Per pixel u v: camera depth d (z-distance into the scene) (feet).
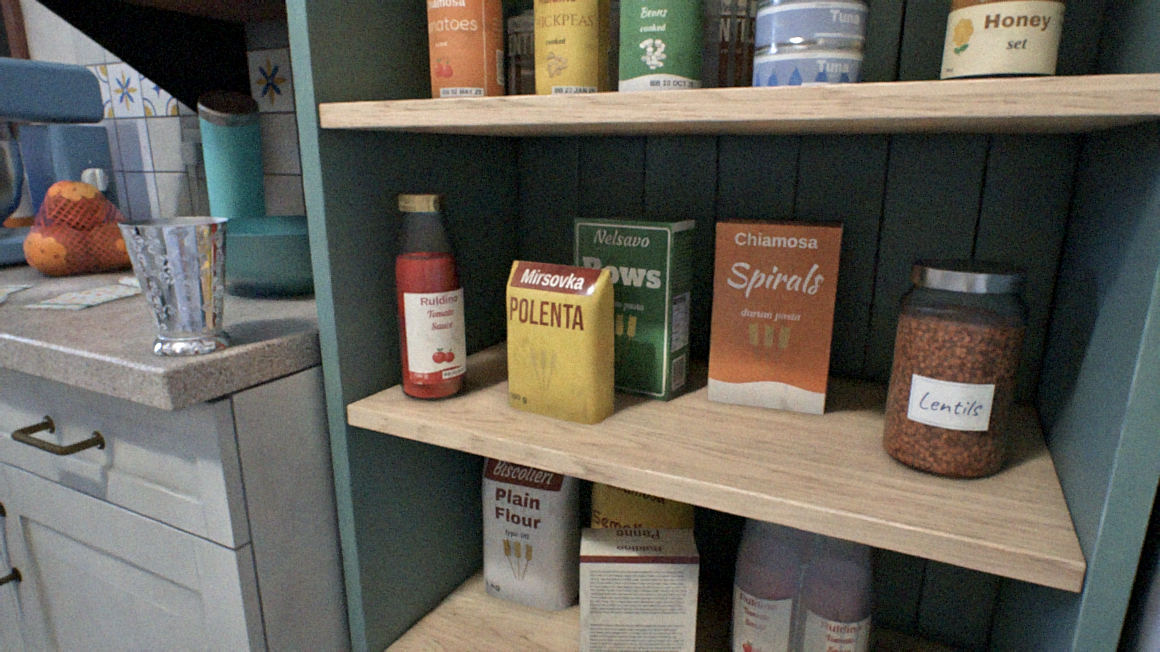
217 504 2.167
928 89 1.399
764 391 2.369
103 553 2.643
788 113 1.529
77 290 2.995
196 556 2.296
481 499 3.235
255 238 2.592
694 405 2.409
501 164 3.044
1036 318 2.377
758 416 2.310
